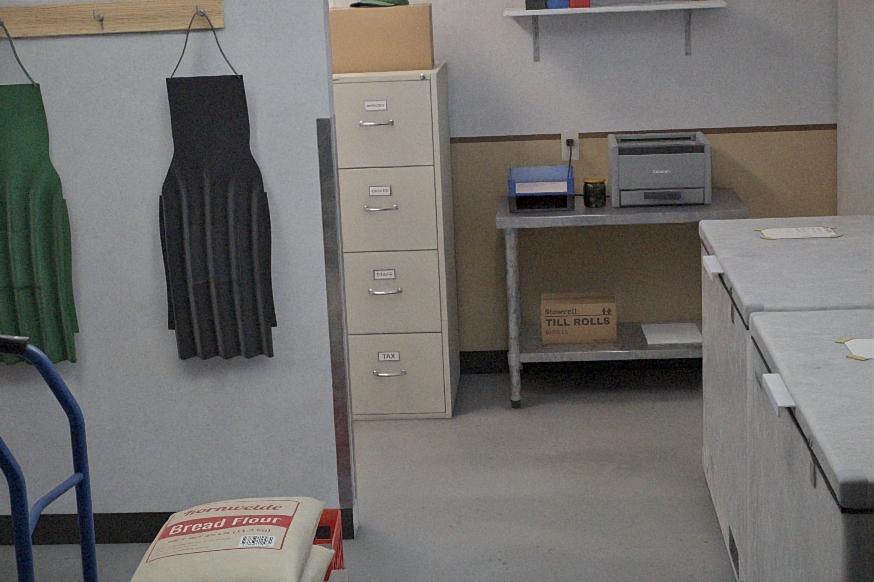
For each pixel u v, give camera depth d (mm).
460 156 6685
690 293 6742
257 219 4753
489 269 6777
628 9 6201
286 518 3765
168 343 4923
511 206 6240
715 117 6583
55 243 4827
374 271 6143
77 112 4791
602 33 6542
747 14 6488
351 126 6035
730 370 4435
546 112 6624
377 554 4878
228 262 4818
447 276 6250
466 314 6824
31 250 4845
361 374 6234
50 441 5015
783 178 6616
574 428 6043
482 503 5281
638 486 5373
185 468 5004
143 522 5047
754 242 4793
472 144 6671
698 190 6199
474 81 6617
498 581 4629
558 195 6559
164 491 5024
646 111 6596
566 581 4605
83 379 4965
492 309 6812
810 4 6464
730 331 4405
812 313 3876
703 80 6555
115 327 4923
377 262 6137
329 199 4795
